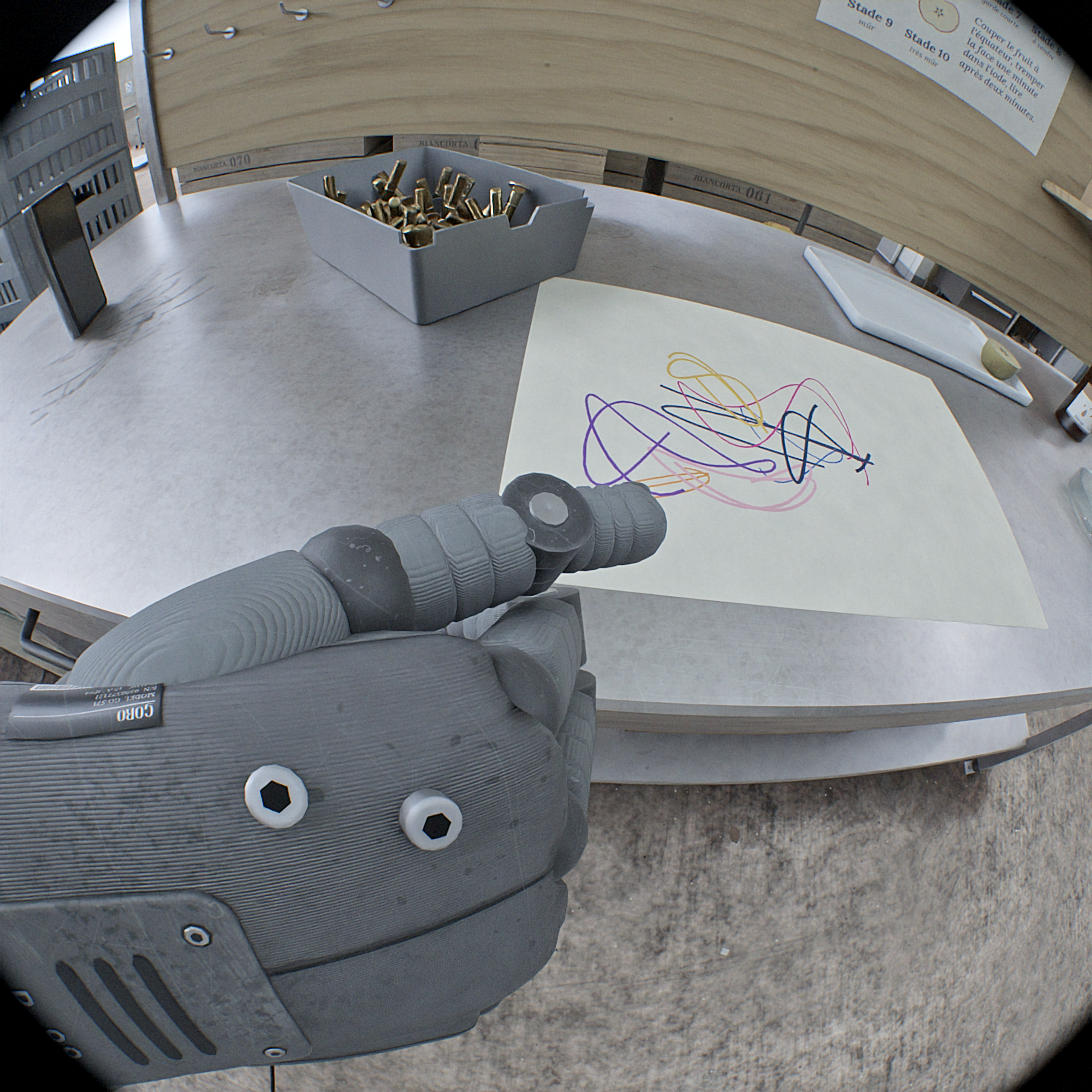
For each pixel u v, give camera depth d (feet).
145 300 1.107
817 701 0.706
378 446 0.865
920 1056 1.938
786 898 2.918
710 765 2.750
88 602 0.604
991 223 1.564
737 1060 2.147
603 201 1.769
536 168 5.279
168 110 1.249
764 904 2.890
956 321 1.882
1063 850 3.000
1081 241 1.373
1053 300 1.765
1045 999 1.947
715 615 0.769
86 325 1.008
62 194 0.681
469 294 1.102
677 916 2.822
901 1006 2.293
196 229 1.426
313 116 1.504
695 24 1.172
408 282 0.981
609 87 1.471
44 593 0.590
